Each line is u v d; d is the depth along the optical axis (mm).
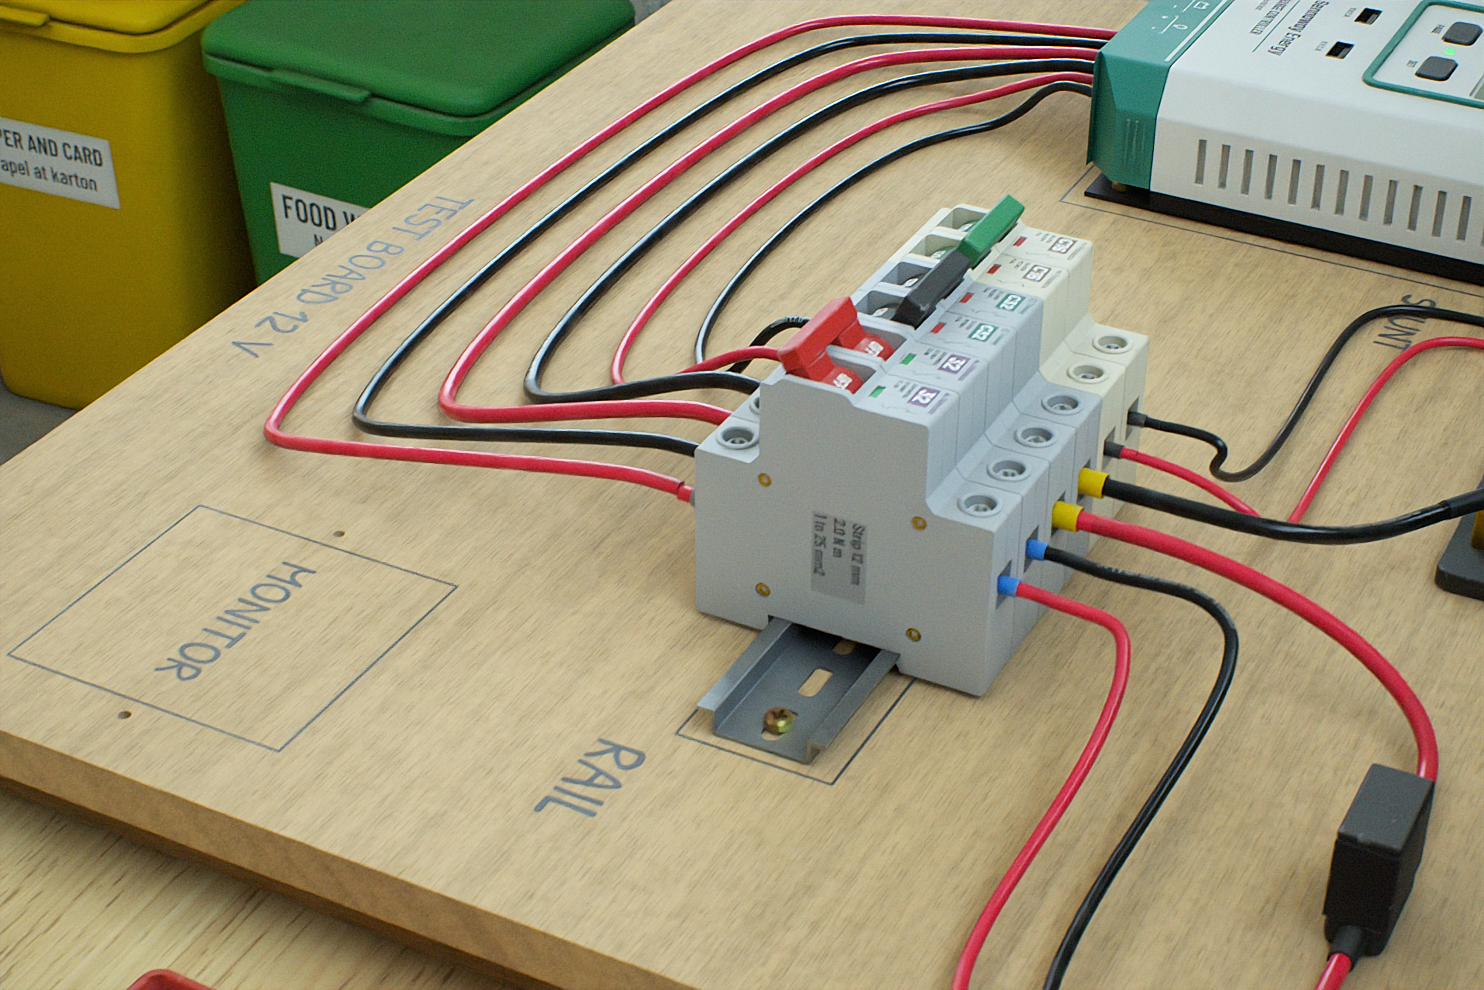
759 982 566
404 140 1990
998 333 655
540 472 692
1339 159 839
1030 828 610
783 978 567
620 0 2091
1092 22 1023
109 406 770
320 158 2046
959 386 633
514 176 902
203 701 649
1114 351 695
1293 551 710
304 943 626
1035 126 940
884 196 891
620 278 840
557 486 734
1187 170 866
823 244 861
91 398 2334
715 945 576
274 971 618
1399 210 838
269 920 633
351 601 686
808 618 664
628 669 662
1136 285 838
